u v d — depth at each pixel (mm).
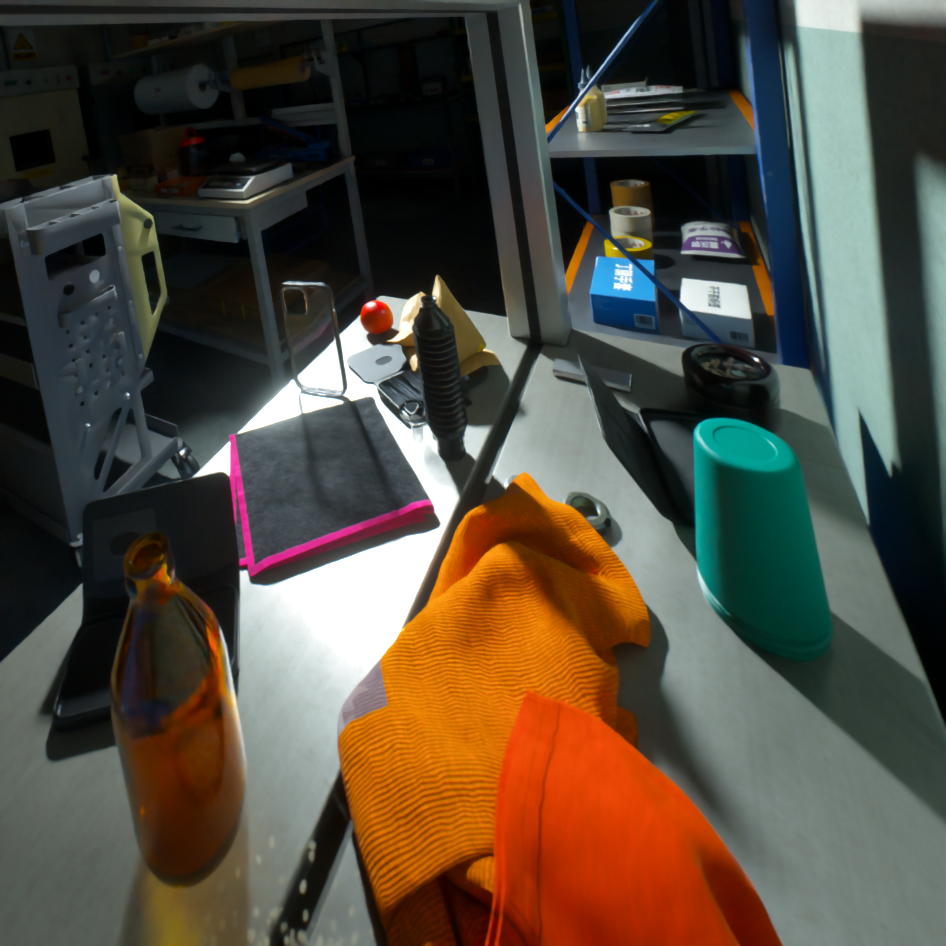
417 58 4883
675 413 565
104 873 301
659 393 609
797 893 256
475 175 4279
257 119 2783
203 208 2027
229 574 465
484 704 339
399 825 284
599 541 426
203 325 2228
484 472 552
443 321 550
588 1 3939
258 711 366
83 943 277
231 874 292
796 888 257
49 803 335
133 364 1503
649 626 371
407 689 345
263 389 1994
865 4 419
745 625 358
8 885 302
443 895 271
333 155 2366
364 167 4898
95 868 303
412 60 4424
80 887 297
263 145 3189
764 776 296
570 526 437
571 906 252
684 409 578
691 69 2687
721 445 373
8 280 1643
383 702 337
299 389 731
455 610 389
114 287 1443
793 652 345
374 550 472
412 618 415
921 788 282
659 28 3688
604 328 1082
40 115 3783
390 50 5049
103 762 352
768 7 767
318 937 266
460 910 258
